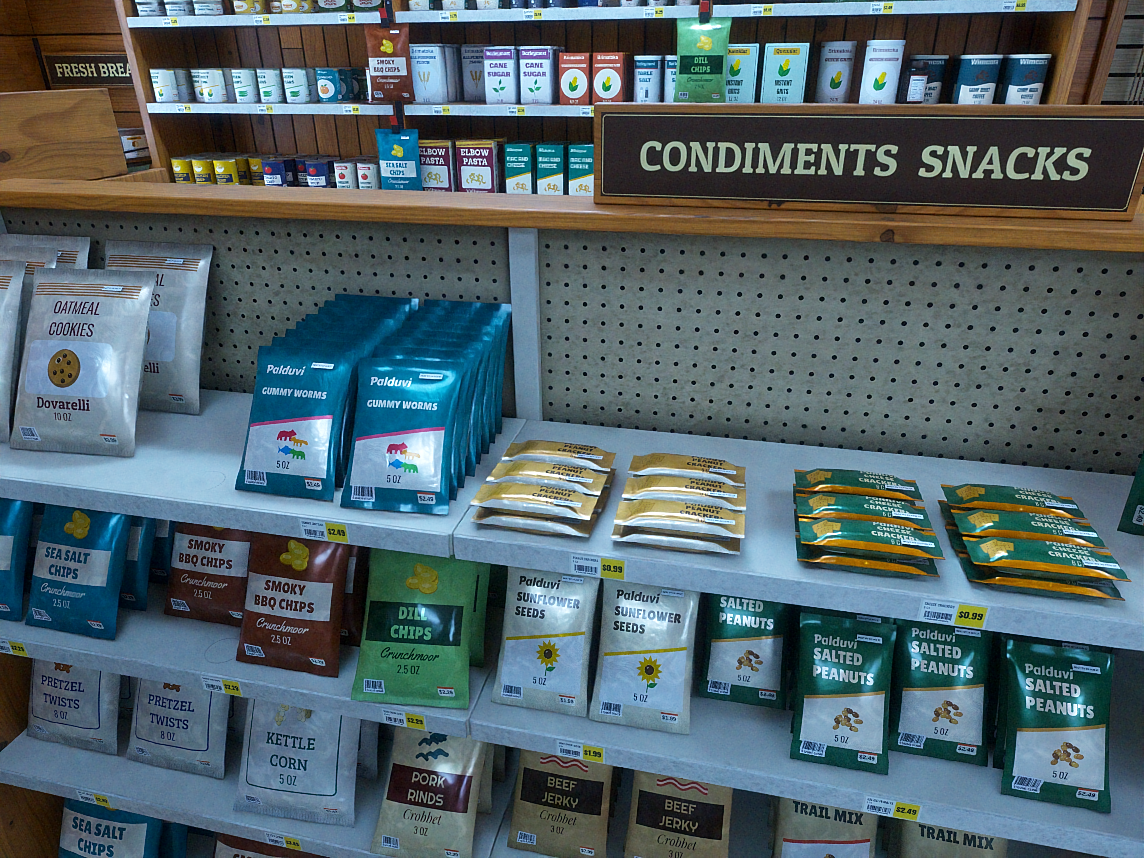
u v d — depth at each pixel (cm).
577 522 81.6
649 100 234.8
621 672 94.4
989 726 91.6
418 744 114.2
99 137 138.3
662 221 91.7
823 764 89.4
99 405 98.8
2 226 117.9
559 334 105.3
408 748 114.4
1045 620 71.7
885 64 216.5
